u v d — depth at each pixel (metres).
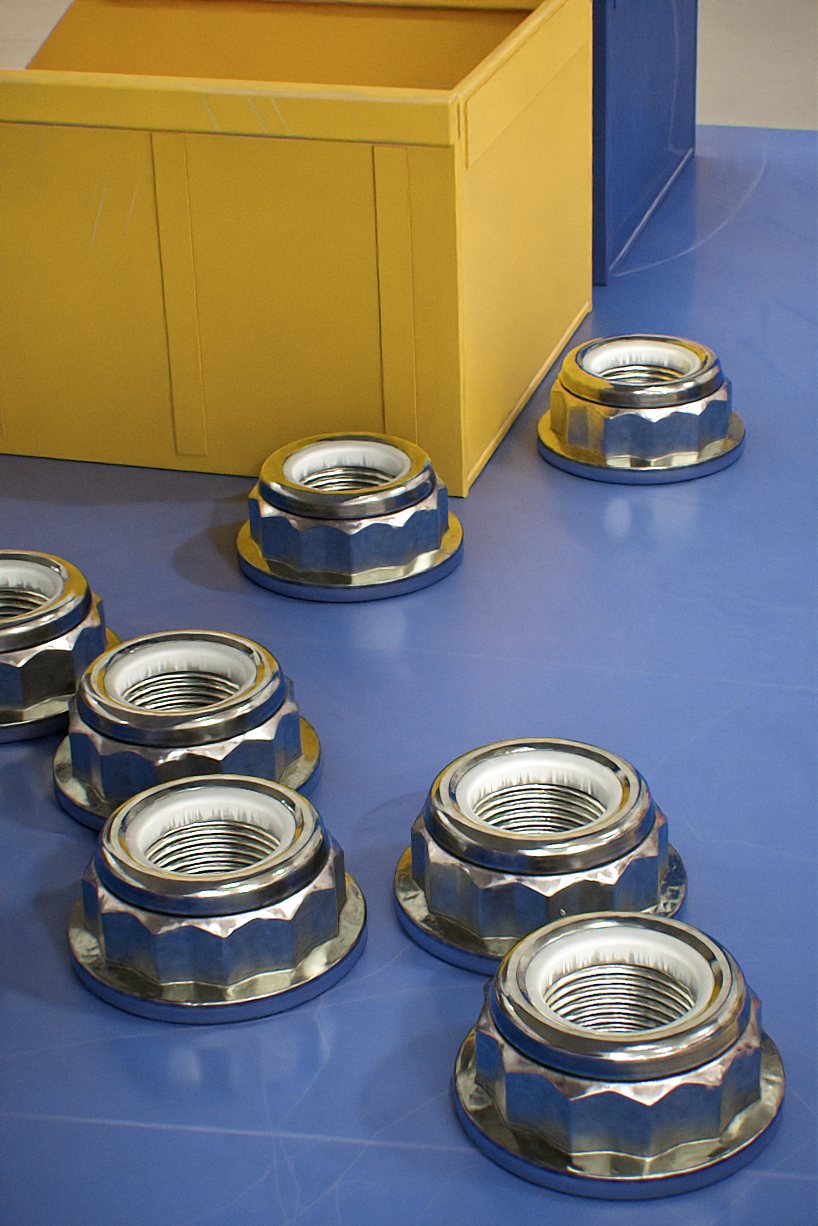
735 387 0.516
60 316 0.478
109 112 0.456
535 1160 0.294
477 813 0.348
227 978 0.325
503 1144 0.296
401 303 0.456
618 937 0.311
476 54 0.539
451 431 0.465
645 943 0.311
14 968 0.338
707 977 0.303
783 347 0.536
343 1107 0.309
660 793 0.374
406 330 0.458
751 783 0.376
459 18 0.536
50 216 0.469
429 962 0.336
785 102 1.504
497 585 0.438
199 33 0.555
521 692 0.403
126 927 0.327
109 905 0.328
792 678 0.404
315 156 0.449
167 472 0.486
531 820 0.355
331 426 0.472
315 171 0.450
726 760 0.382
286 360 0.468
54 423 0.489
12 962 0.339
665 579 0.438
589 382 0.475
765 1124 0.298
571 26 0.512
